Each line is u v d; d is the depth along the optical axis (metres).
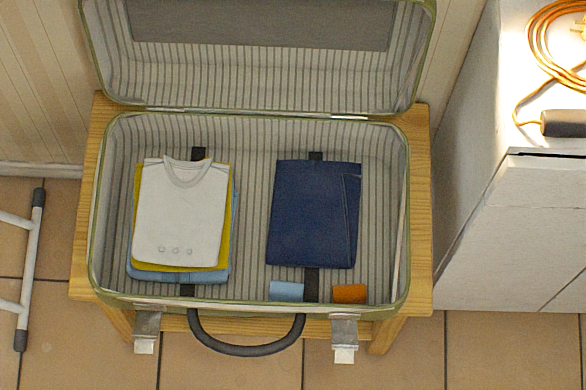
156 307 1.390
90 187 1.542
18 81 1.621
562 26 1.216
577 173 1.169
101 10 1.342
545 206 1.284
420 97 1.627
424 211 1.539
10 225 1.985
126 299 1.368
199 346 1.896
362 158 1.566
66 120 1.770
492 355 1.901
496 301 1.779
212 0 1.325
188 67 1.496
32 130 1.819
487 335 1.918
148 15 1.363
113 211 1.510
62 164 1.967
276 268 1.490
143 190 1.470
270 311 1.369
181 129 1.540
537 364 1.895
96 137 1.576
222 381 1.870
